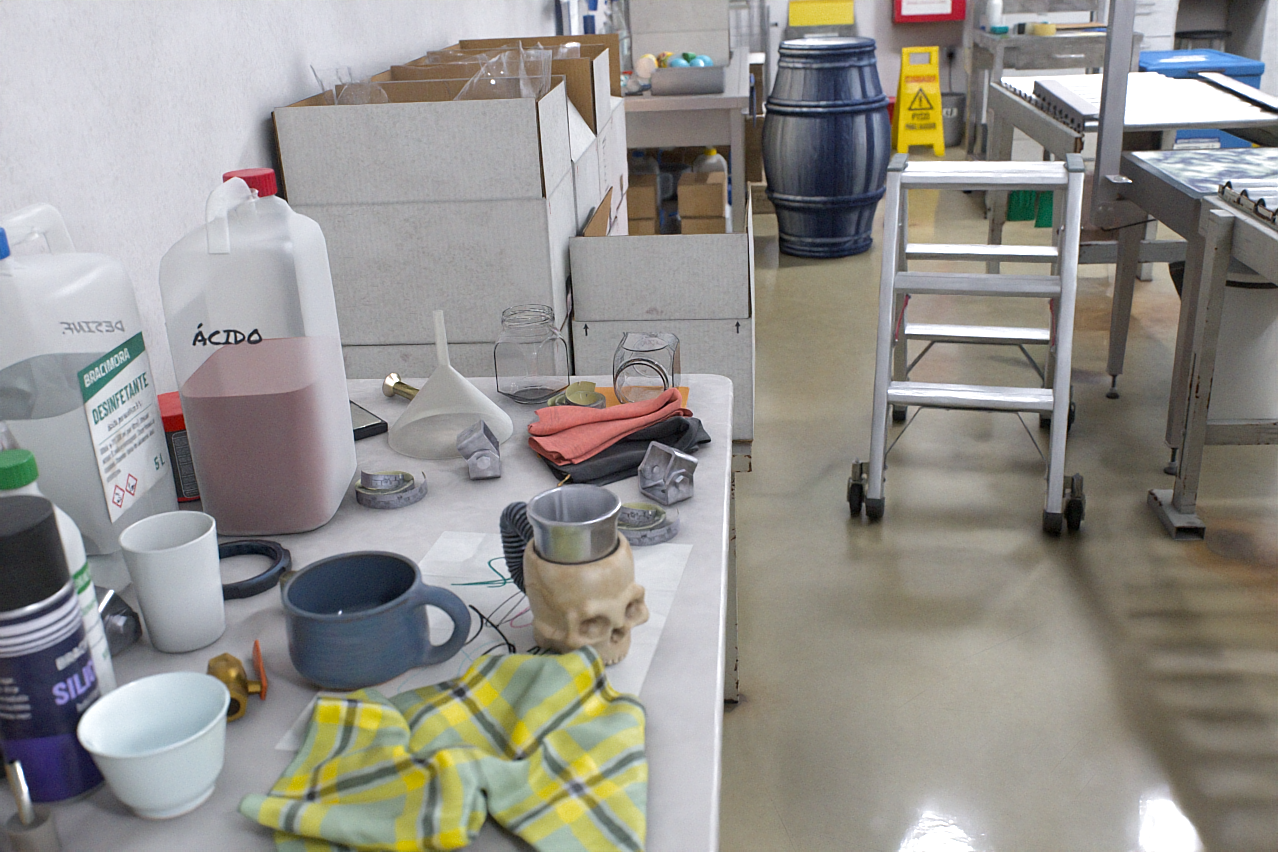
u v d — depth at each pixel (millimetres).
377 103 1736
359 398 1503
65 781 794
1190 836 1819
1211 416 3248
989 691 2185
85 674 792
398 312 1847
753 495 2991
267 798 761
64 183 1257
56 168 1242
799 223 5088
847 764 2012
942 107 7437
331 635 878
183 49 1524
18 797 736
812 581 2583
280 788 802
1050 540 2705
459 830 720
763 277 4879
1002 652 2299
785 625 2424
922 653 2309
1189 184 2843
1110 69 3078
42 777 788
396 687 909
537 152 1741
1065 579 2542
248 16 1722
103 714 796
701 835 745
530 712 826
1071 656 2276
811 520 2850
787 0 7620
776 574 2618
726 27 4727
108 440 1024
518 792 776
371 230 1802
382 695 883
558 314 1865
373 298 1841
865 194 4999
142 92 1420
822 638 2373
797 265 5029
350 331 1864
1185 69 5341
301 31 1925
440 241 1800
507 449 1329
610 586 895
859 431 3341
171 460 1217
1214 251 2502
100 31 1330
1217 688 2162
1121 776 1953
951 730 2084
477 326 1846
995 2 5635
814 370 3820
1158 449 3138
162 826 775
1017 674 2230
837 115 4846
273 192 1159
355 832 733
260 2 1765
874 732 2089
